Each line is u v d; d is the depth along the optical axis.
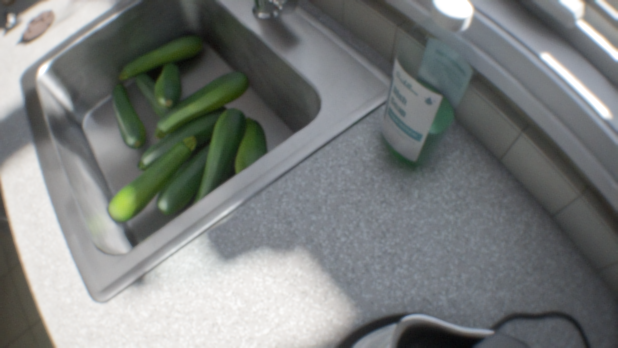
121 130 0.675
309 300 0.406
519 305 0.381
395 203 0.451
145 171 0.612
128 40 0.714
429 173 0.466
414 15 0.442
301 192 0.464
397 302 0.398
